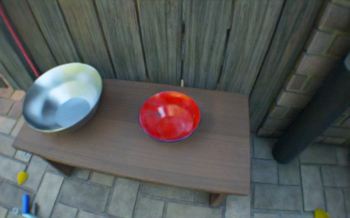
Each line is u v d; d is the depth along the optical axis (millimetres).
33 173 762
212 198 662
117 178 758
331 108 471
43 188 723
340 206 640
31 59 718
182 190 731
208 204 698
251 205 686
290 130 667
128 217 669
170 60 629
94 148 506
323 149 799
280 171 755
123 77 730
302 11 415
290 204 672
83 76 588
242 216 662
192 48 578
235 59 580
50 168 777
